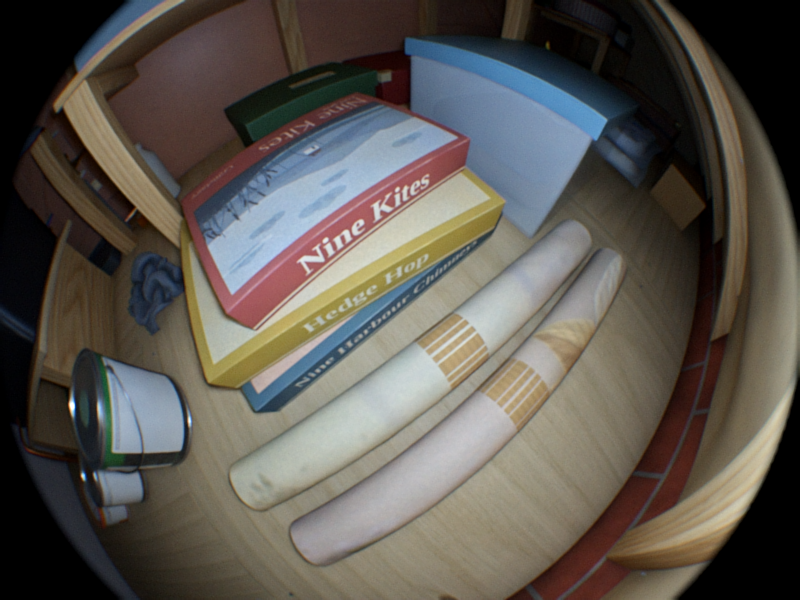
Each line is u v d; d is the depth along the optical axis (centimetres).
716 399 11.5
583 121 16.5
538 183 31.2
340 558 16.4
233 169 22.2
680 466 12.7
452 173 25.5
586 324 24.0
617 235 37.0
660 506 11.0
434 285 33.3
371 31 46.1
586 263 31.3
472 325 24.4
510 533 20.7
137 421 15.9
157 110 28.7
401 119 24.1
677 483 11.1
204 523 19.9
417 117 24.2
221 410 27.2
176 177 47.6
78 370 12.7
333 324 24.9
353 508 18.5
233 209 19.6
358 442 21.0
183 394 27.3
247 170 21.8
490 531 21.1
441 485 18.9
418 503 18.3
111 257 34.4
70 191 14.6
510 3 22.8
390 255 22.5
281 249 17.5
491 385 23.6
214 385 28.4
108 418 11.9
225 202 20.1
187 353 30.1
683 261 35.2
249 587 15.7
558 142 29.6
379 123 23.8
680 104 42.8
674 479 12.2
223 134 49.3
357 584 18.2
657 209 41.4
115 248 36.5
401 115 24.5
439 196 25.1
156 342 30.7
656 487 14.3
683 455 13.5
